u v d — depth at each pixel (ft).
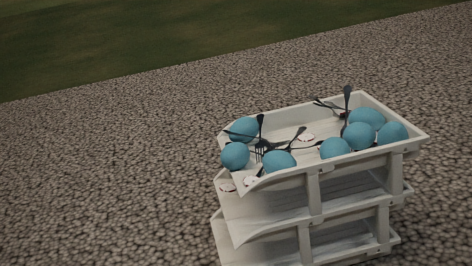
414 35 7.965
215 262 3.497
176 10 14.660
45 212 4.576
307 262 3.042
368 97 3.523
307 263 3.046
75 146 5.963
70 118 6.967
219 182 3.649
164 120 6.285
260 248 3.504
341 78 6.641
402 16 9.273
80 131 6.415
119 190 4.736
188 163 5.027
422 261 3.160
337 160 2.759
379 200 2.949
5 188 5.196
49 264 3.803
